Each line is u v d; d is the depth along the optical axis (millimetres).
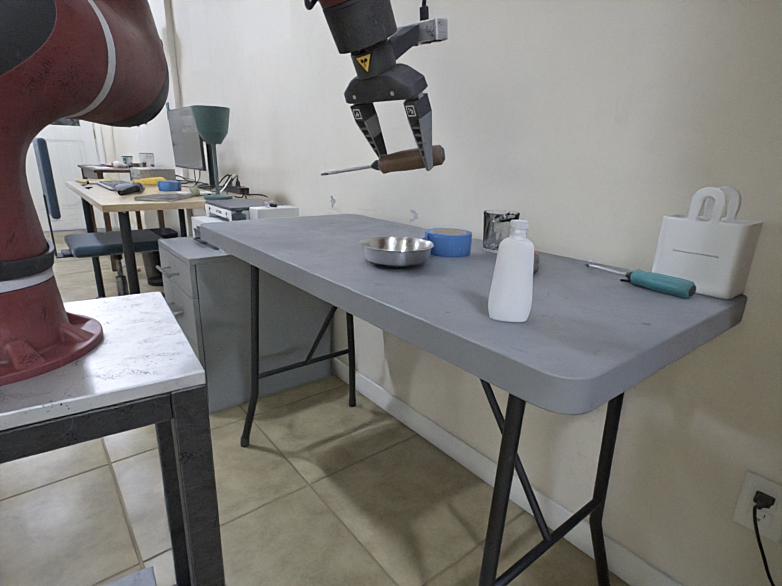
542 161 1082
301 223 1413
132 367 483
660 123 877
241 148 2469
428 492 1351
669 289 757
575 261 994
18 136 426
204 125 1890
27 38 391
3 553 1120
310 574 1081
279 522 1228
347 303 762
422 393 1587
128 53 498
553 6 1002
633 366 527
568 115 1015
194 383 478
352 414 1741
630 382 534
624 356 519
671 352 596
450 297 716
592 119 975
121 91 506
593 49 951
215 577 558
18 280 465
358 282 785
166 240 1819
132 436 1575
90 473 1394
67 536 1171
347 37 551
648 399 980
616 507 1082
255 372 1439
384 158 681
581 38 966
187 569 869
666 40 848
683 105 843
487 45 1149
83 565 1092
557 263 971
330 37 1665
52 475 1383
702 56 810
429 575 1087
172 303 1793
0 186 429
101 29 455
